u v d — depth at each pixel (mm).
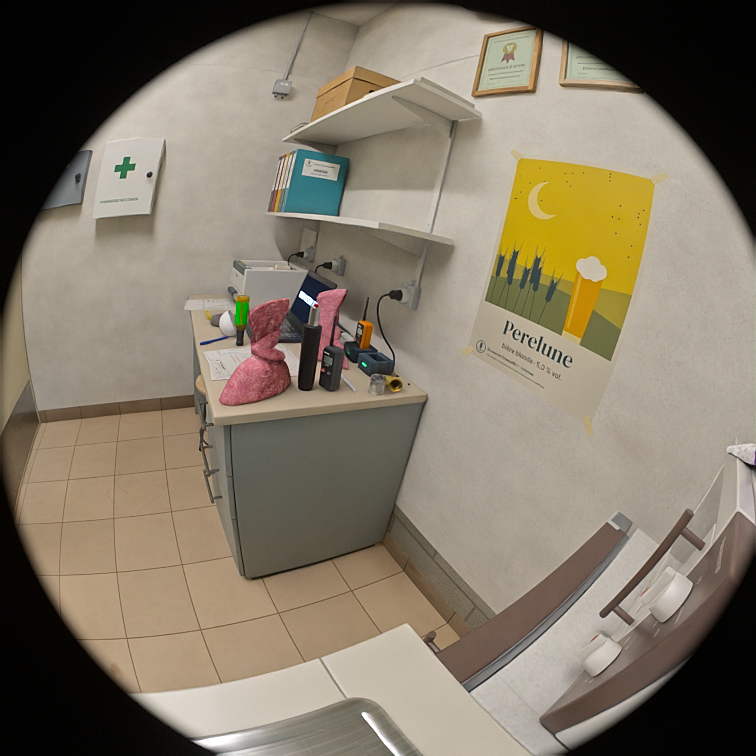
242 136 1418
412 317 1185
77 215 1084
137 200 1199
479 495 1001
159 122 1095
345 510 1211
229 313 1213
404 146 1110
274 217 1790
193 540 1210
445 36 801
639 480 601
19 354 1065
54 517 950
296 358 1167
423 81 650
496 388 925
